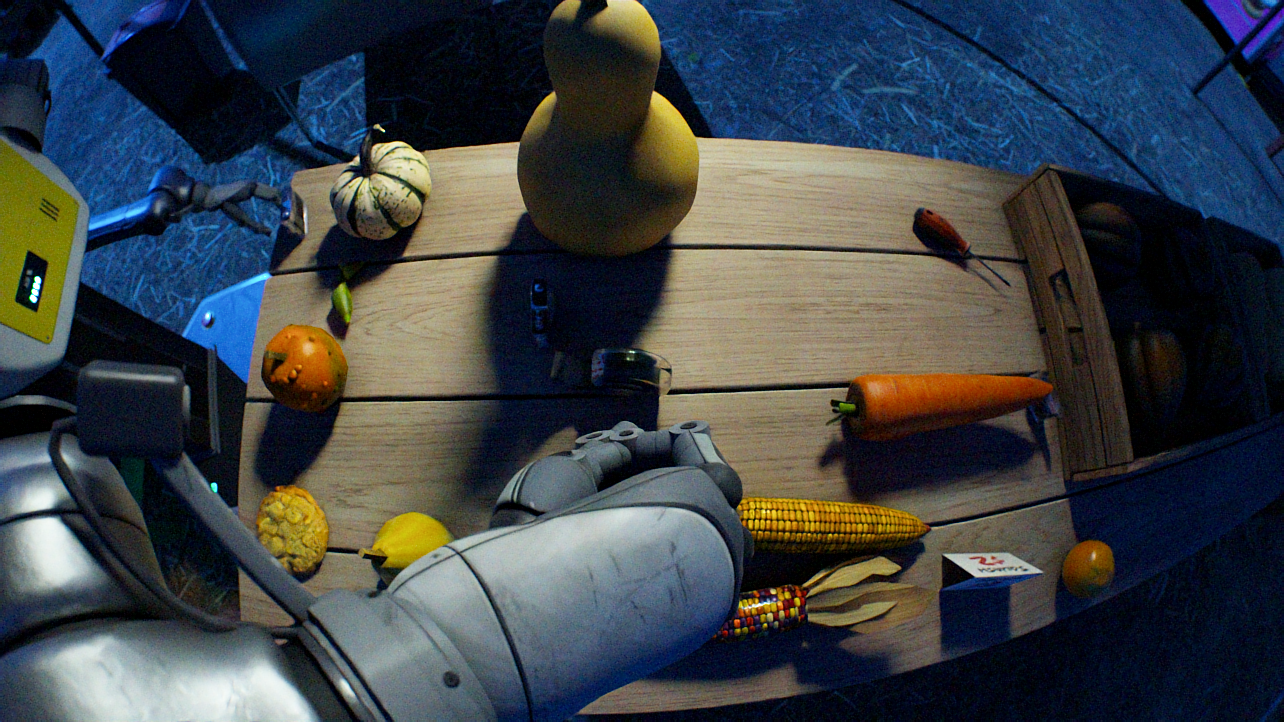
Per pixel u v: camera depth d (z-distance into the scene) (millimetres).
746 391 486
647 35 291
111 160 1337
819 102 1461
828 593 376
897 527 401
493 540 126
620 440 214
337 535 409
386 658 87
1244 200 1706
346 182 434
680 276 494
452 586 113
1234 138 1929
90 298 521
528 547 125
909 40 1610
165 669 56
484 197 510
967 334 495
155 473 1032
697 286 492
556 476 154
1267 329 468
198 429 785
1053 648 1024
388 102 1394
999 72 1620
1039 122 1556
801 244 512
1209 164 1725
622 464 212
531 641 114
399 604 108
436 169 518
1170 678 966
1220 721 874
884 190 540
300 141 1348
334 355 406
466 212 504
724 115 1417
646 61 300
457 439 441
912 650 404
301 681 78
